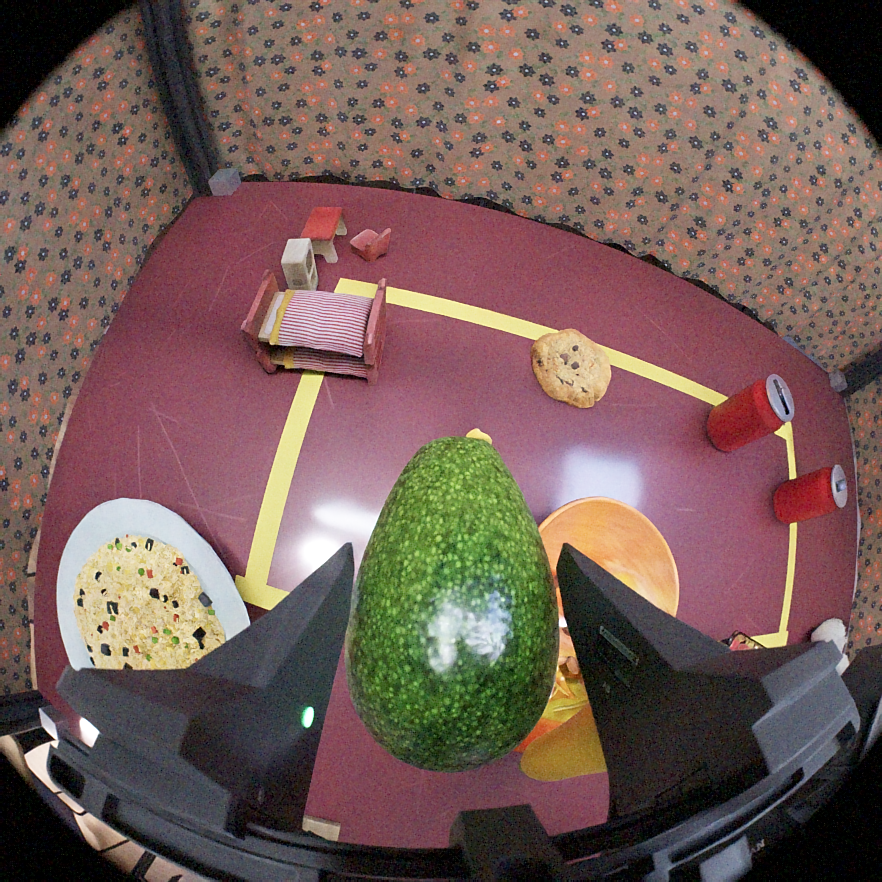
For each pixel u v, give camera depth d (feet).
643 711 0.193
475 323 1.446
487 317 1.459
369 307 1.127
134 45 0.481
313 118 1.306
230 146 1.407
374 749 0.963
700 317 1.631
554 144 1.240
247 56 0.865
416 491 0.378
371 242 1.362
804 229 1.012
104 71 0.459
